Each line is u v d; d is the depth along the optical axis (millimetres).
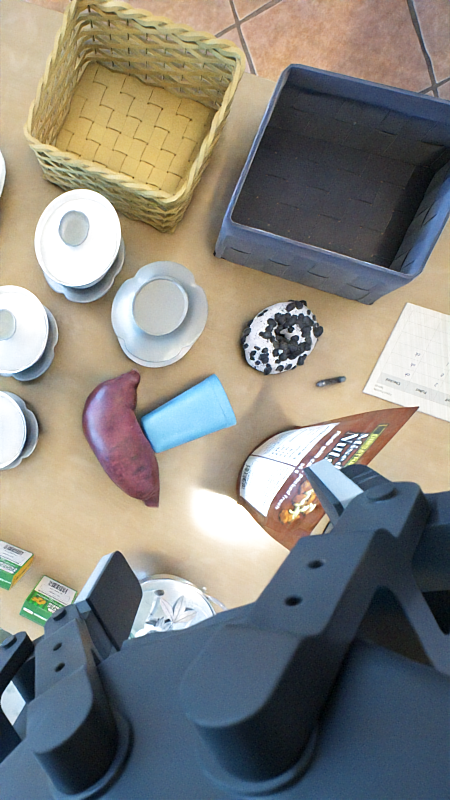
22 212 473
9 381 504
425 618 58
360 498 77
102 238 400
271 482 368
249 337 423
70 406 494
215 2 1150
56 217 409
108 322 471
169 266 389
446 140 359
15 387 504
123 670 71
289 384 443
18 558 496
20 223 475
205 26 1163
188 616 405
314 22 1113
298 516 308
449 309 406
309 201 414
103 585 126
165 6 1175
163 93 424
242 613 68
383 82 1102
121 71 427
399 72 1093
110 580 132
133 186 384
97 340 476
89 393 487
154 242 450
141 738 53
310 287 427
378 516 68
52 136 439
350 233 411
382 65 1098
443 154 372
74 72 424
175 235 445
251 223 427
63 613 110
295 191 415
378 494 71
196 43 365
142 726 55
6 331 418
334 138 397
